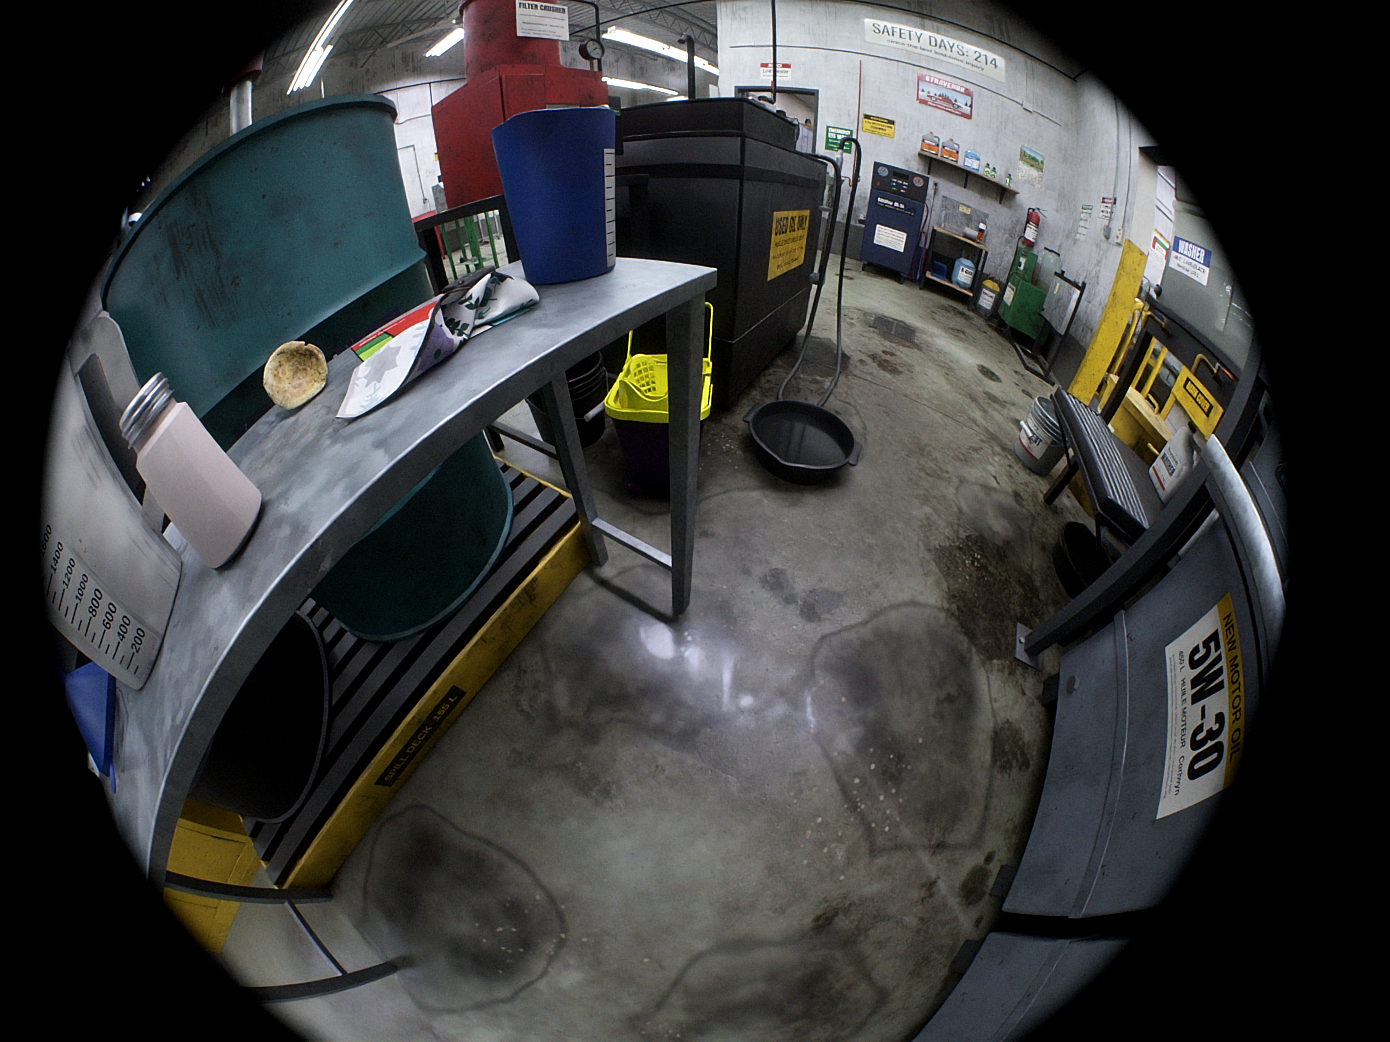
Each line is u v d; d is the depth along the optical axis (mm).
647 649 803
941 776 570
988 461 1176
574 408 1072
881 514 1018
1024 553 904
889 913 398
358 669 605
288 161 112
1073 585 758
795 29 1262
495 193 534
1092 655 470
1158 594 294
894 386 1476
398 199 313
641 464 970
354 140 172
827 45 1315
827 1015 248
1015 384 1661
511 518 827
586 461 1175
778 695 730
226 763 239
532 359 198
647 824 579
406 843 501
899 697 698
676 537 637
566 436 615
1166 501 446
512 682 756
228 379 203
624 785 627
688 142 622
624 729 698
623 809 597
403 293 385
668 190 757
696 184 712
